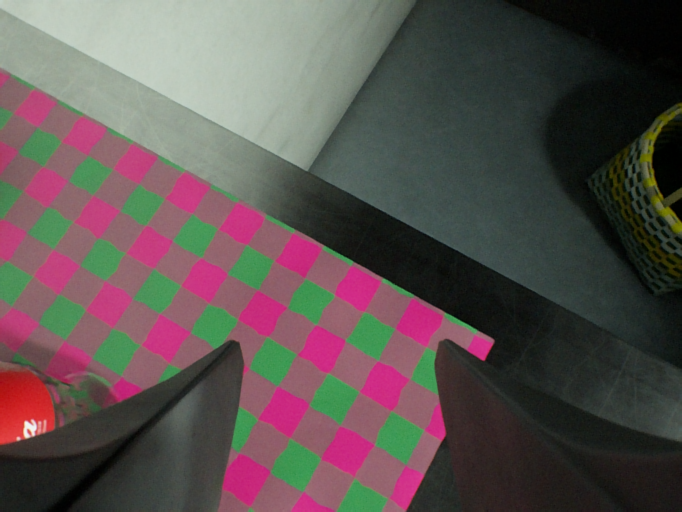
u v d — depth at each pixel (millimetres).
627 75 1508
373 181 1446
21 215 325
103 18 557
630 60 1520
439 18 1574
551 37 1547
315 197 323
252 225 319
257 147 333
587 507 64
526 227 1400
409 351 297
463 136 1473
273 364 297
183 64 720
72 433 77
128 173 330
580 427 79
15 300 311
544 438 77
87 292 311
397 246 314
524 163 1447
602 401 288
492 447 99
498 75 1519
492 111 1490
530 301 303
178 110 341
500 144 1464
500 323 301
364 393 292
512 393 96
